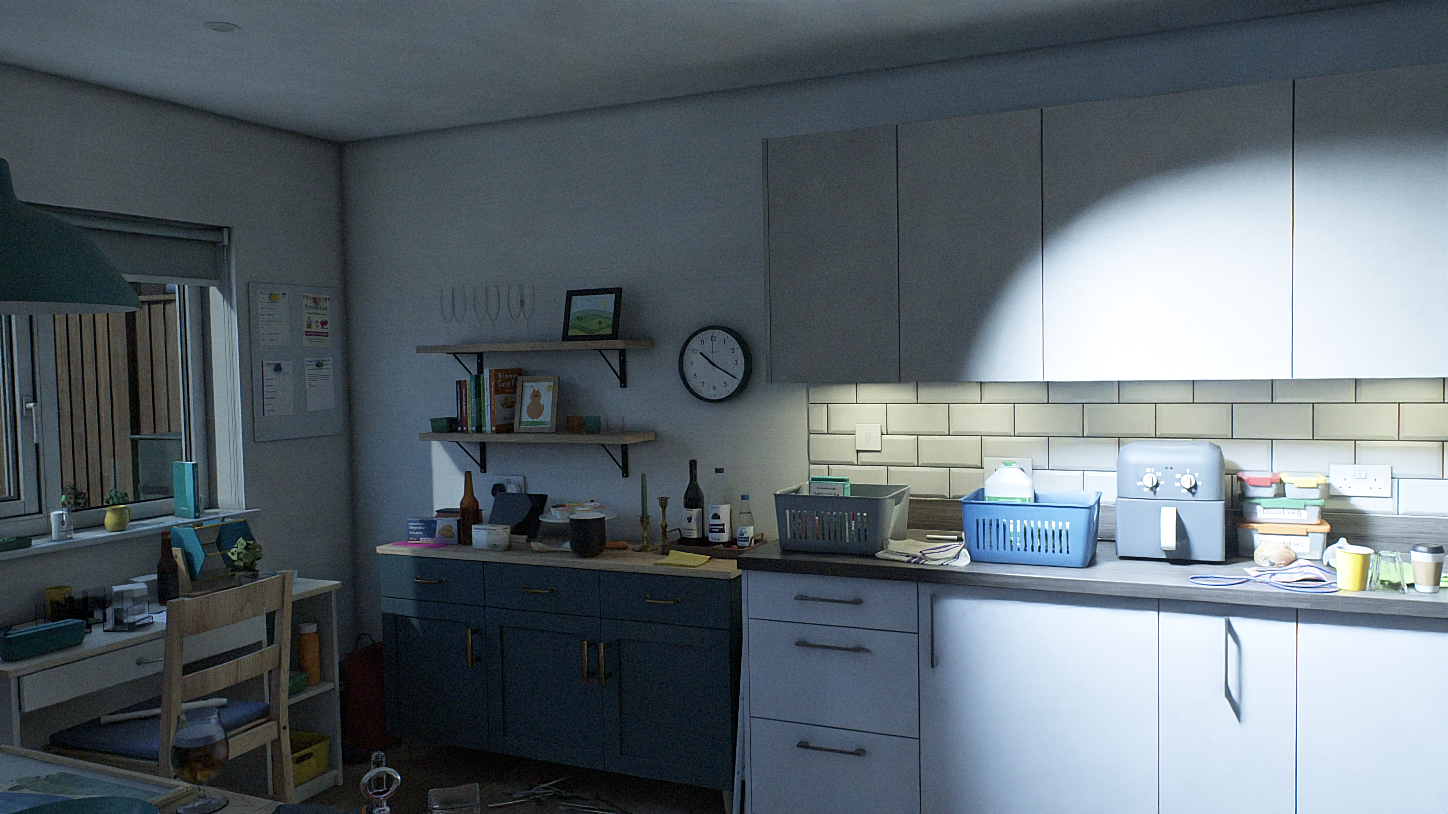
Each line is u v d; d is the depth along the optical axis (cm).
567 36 303.0
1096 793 270.7
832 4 280.0
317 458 431.1
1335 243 261.1
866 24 297.5
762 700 308.3
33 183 327.0
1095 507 304.0
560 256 399.9
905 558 294.4
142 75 334.3
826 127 354.2
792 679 304.0
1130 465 287.3
